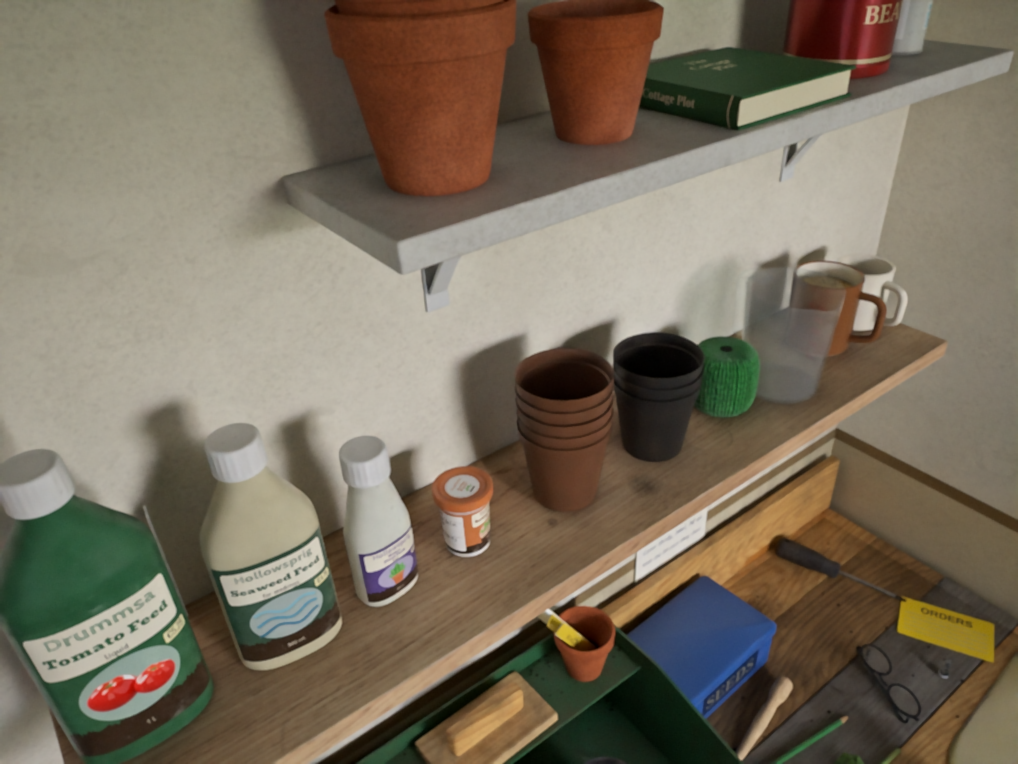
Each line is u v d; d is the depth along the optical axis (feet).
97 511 1.598
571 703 3.101
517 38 2.111
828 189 3.349
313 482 2.324
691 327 3.163
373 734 3.015
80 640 1.604
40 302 1.673
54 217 1.621
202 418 2.017
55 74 1.520
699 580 3.838
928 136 3.445
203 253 1.840
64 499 1.513
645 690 3.275
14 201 1.567
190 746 1.852
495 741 2.930
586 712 3.538
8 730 2.055
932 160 3.468
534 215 1.672
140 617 1.678
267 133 1.814
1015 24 3.029
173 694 1.819
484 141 1.680
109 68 1.570
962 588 4.048
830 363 3.123
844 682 3.620
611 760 3.065
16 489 1.444
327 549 2.380
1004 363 3.537
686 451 2.697
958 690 3.558
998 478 3.759
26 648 1.567
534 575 2.252
